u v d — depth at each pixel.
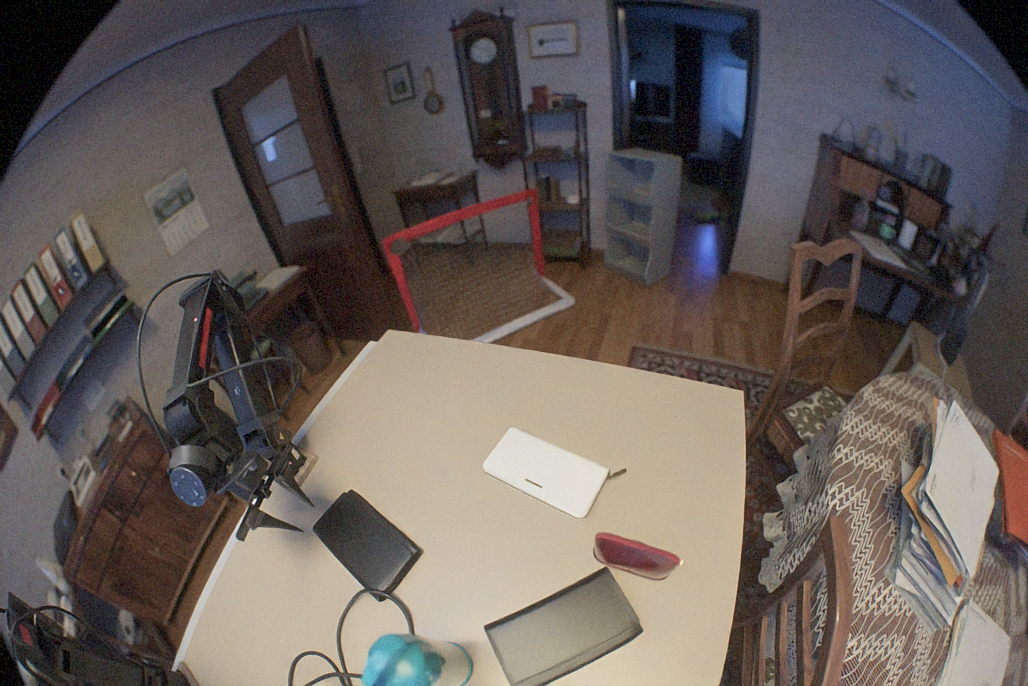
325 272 1.858
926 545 0.338
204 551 1.325
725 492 0.533
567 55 1.567
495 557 0.508
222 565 0.500
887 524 0.454
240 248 1.566
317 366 2.103
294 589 0.477
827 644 0.229
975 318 1.237
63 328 0.546
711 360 1.867
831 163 1.284
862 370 1.710
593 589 0.437
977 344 1.236
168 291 1.175
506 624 0.418
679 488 0.549
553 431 0.648
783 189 1.765
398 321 2.041
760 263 2.255
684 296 2.284
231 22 0.611
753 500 1.321
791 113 1.343
